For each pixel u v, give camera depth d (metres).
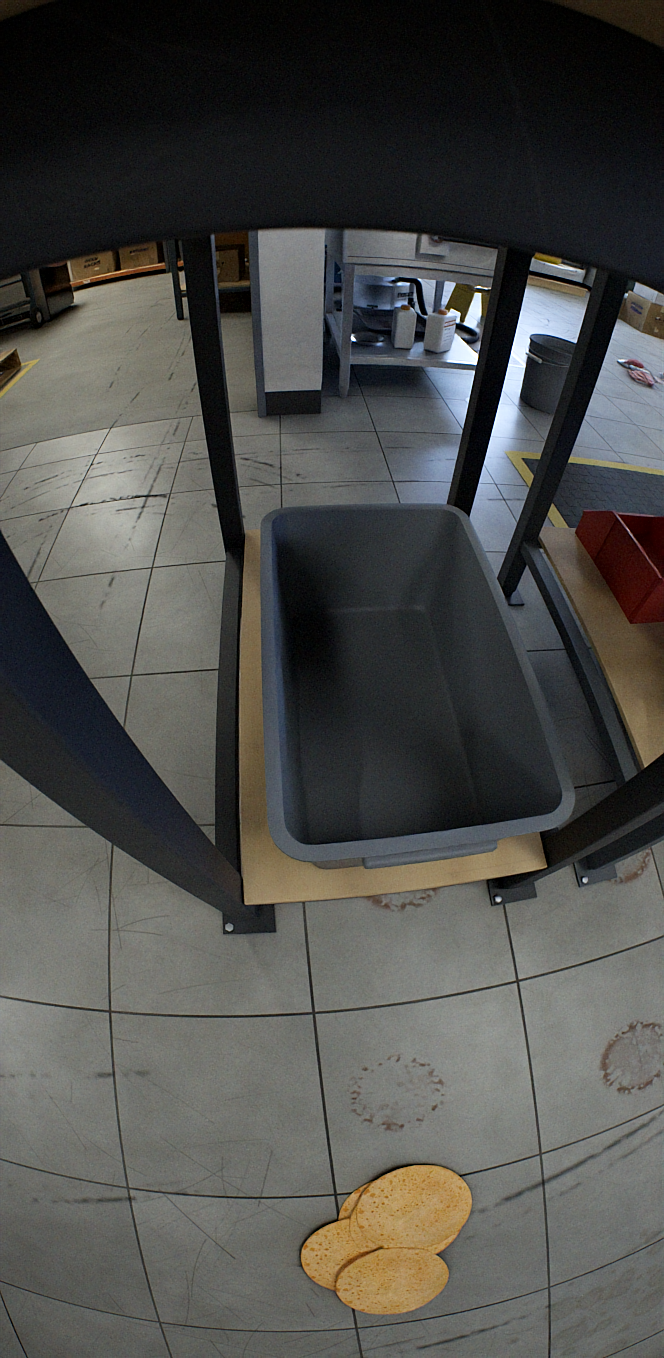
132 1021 0.607
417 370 1.946
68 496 1.332
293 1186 0.468
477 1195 0.453
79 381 1.917
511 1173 0.473
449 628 0.723
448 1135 0.522
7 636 0.130
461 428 1.615
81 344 2.326
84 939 0.674
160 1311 0.273
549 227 0.050
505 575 1.068
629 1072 0.558
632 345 2.912
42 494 1.346
